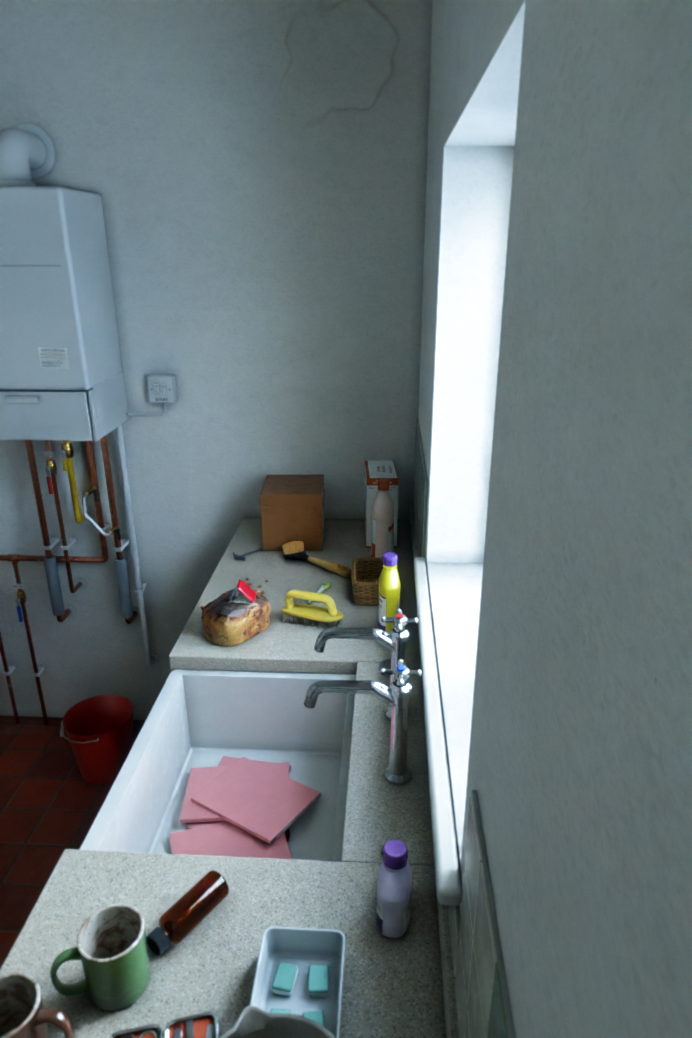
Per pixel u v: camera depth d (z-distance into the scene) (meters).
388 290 2.200
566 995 0.377
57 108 2.067
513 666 0.548
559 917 0.395
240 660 1.659
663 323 0.260
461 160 1.389
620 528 0.304
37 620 2.727
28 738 2.773
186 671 1.674
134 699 2.839
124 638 2.734
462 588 1.583
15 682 2.843
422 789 1.255
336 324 2.247
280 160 2.082
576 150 0.388
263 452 2.420
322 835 1.480
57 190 1.873
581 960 0.351
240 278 2.213
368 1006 0.899
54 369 2.052
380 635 1.375
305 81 2.004
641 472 0.280
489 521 0.688
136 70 2.019
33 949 0.973
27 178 1.994
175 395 2.341
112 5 1.964
